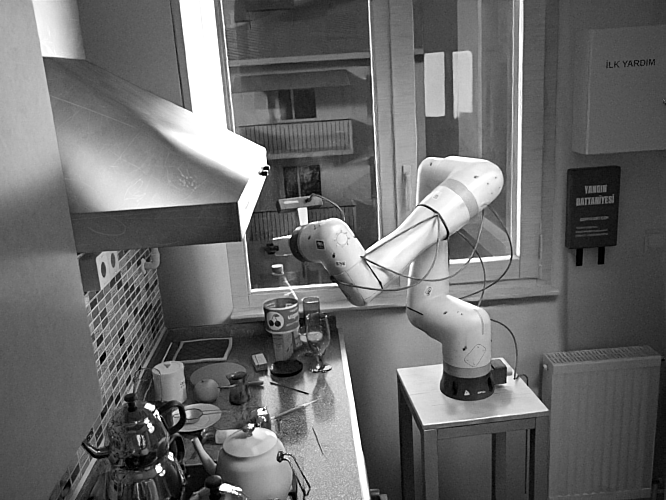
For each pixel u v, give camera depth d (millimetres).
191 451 1654
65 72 910
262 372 2075
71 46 1039
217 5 2113
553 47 2200
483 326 1747
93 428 1564
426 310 1865
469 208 1646
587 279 2395
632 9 2151
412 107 2208
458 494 2611
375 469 2561
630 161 2286
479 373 1778
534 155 2273
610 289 2410
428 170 1829
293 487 1394
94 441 1564
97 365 1624
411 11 2127
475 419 1693
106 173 796
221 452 1294
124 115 865
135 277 2023
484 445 2557
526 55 2182
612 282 2403
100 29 1320
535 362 2474
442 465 2572
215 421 1761
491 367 1836
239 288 2369
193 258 2300
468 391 1783
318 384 1969
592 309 2428
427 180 1832
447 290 1920
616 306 2429
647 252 2379
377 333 2410
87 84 919
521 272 2385
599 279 2398
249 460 1251
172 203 773
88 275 1555
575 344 2462
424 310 1881
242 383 1875
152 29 1325
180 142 908
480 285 2412
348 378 1995
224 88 2181
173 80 1353
